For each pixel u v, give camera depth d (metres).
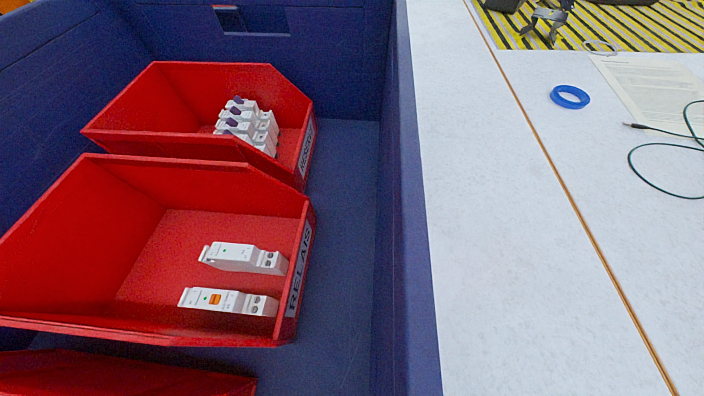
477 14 0.705
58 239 0.210
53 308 0.210
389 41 0.281
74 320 0.171
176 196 0.287
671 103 0.461
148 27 0.320
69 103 0.262
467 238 0.314
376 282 0.218
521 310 0.265
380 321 0.153
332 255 0.290
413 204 0.096
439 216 0.333
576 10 0.709
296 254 0.229
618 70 0.528
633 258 0.295
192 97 0.369
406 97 0.136
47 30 0.240
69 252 0.219
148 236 0.299
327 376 0.225
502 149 0.402
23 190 0.231
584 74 0.522
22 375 0.162
